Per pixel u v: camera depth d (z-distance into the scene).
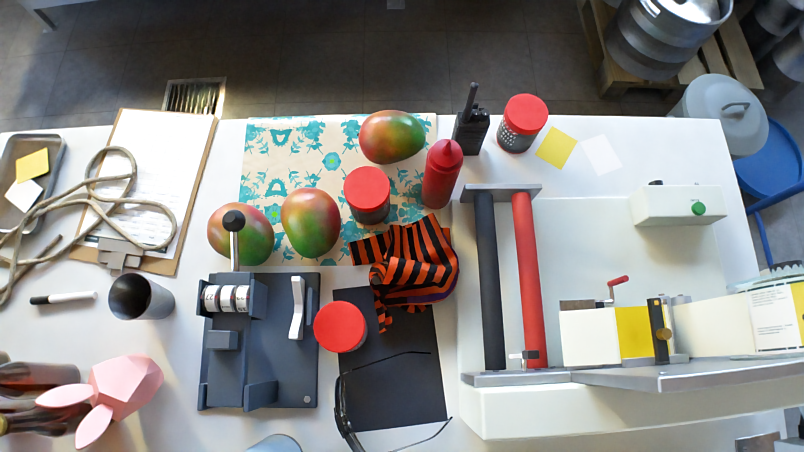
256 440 0.648
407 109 1.869
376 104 1.876
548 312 0.686
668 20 1.465
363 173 0.687
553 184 0.789
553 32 2.015
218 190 0.780
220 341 0.524
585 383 0.491
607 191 0.785
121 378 0.591
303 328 0.693
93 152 0.804
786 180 1.670
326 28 2.008
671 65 1.664
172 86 1.915
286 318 0.697
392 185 0.784
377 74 1.926
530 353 0.536
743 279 0.733
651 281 0.702
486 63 1.950
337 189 0.781
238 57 1.955
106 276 0.727
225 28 2.011
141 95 1.892
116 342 0.691
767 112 1.899
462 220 0.733
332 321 0.615
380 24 2.017
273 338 0.687
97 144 0.810
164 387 0.671
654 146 0.816
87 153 0.804
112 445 0.638
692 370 0.377
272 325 0.693
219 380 0.540
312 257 0.698
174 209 0.764
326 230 0.683
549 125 0.828
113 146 0.793
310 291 0.664
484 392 0.490
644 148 0.815
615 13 1.805
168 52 1.968
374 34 1.998
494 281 0.640
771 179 1.670
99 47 1.985
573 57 1.970
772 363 0.348
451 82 1.915
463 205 0.742
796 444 0.527
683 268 0.709
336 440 0.651
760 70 1.860
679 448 0.644
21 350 0.681
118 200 0.749
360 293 0.724
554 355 0.664
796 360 0.348
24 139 0.812
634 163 0.804
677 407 0.481
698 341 0.535
